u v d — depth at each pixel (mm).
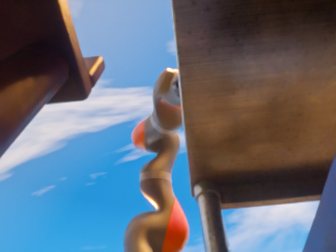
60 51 113
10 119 72
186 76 384
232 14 340
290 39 359
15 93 78
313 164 483
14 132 75
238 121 428
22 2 102
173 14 339
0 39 109
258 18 344
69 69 117
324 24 349
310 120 431
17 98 78
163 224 974
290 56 372
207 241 393
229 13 339
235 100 407
